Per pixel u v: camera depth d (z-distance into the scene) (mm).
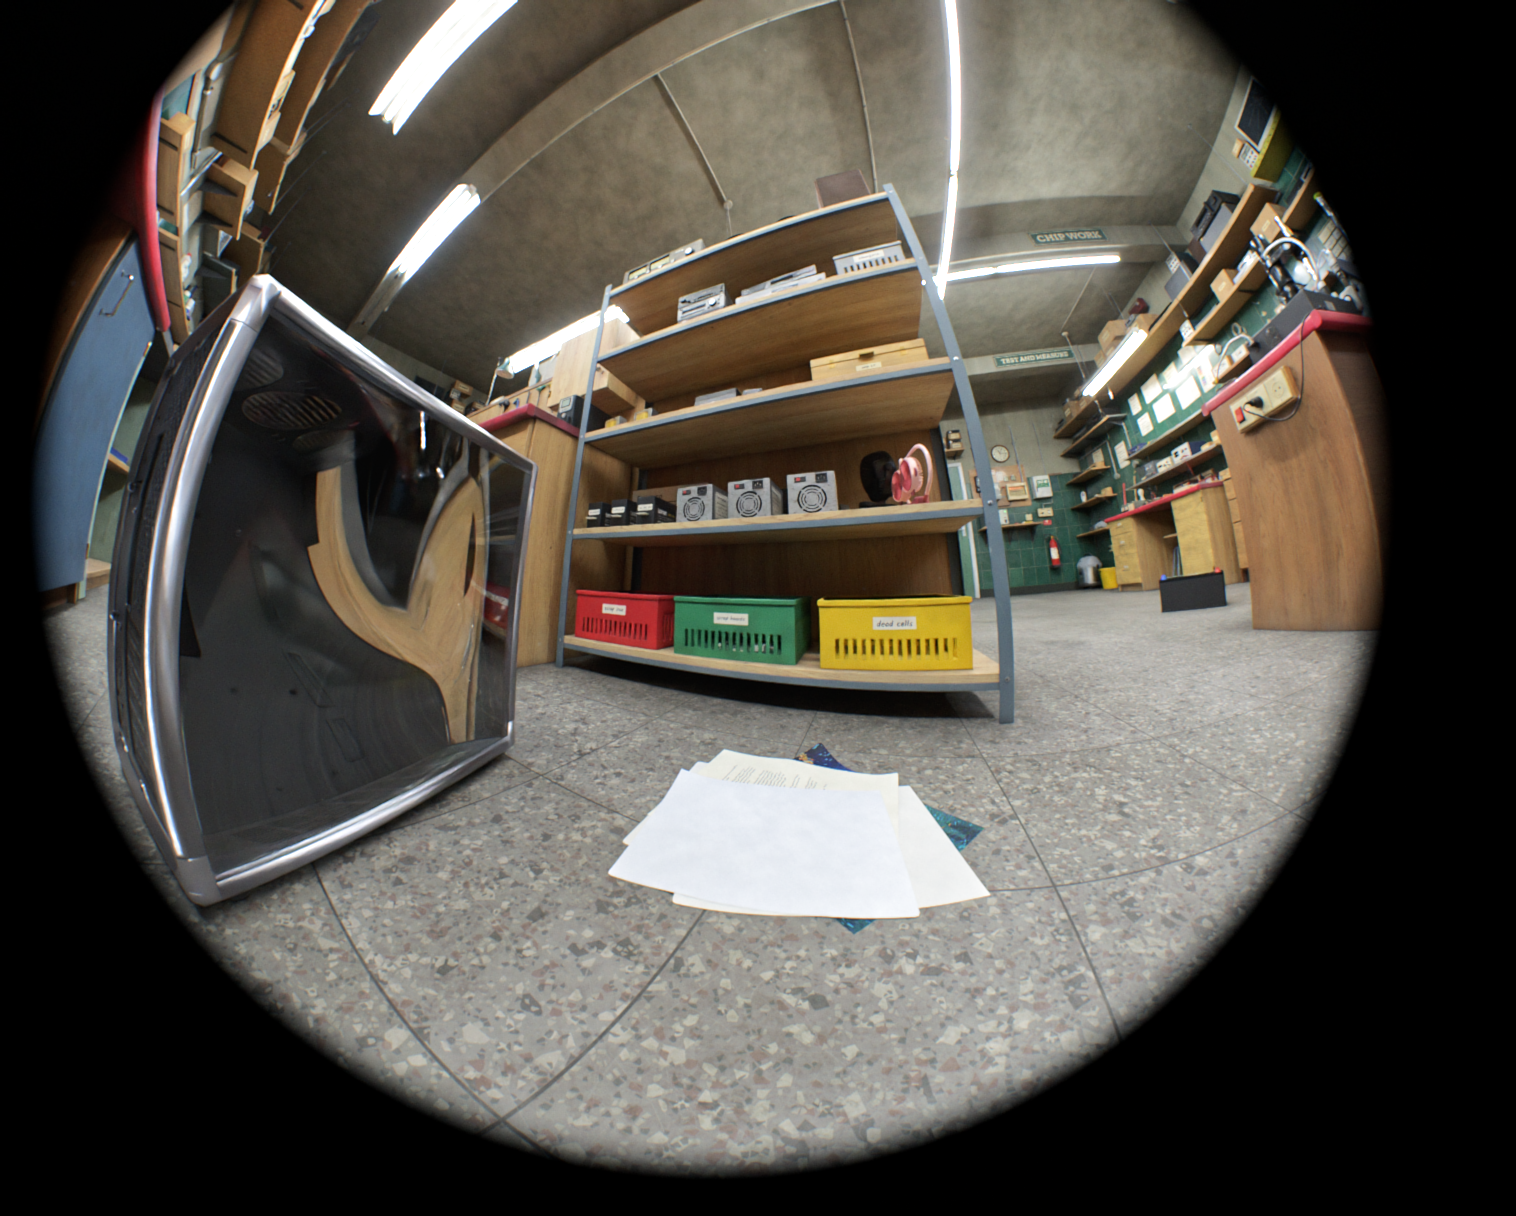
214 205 672
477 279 2854
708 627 843
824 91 1453
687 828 312
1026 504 4269
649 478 1523
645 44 1109
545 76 1324
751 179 2089
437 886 168
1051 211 1826
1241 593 859
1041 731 430
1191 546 1546
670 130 1750
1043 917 117
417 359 3963
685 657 823
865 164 1885
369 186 1690
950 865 212
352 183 1608
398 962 84
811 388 855
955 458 4911
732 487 915
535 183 2031
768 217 2389
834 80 1378
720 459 1385
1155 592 1851
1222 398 560
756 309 1019
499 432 1174
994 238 2196
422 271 2636
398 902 135
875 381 789
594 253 2716
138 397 447
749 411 995
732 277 1299
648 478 1525
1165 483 2282
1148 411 2432
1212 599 844
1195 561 1495
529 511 523
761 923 183
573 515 1117
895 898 189
